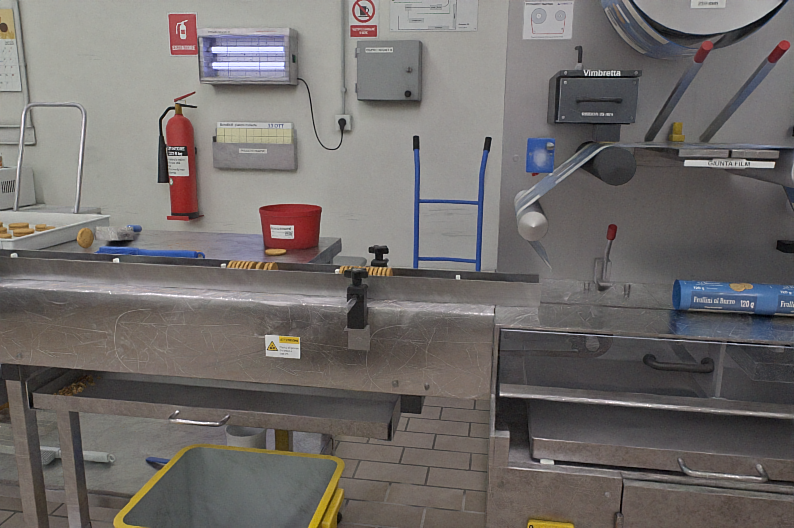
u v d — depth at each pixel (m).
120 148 3.430
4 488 1.674
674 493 0.943
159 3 3.230
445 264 3.284
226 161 3.299
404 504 2.095
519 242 1.400
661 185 1.329
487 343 1.157
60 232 1.706
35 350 1.313
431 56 3.077
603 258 1.379
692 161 0.986
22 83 3.410
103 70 3.352
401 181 3.229
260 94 3.248
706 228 1.333
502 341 1.454
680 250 1.350
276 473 1.441
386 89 3.025
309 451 1.836
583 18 1.284
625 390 1.247
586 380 1.292
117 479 1.683
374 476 2.256
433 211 3.235
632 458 0.968
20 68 3.395
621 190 1.343
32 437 1.386
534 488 0.976
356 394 1.409
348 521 2.003
